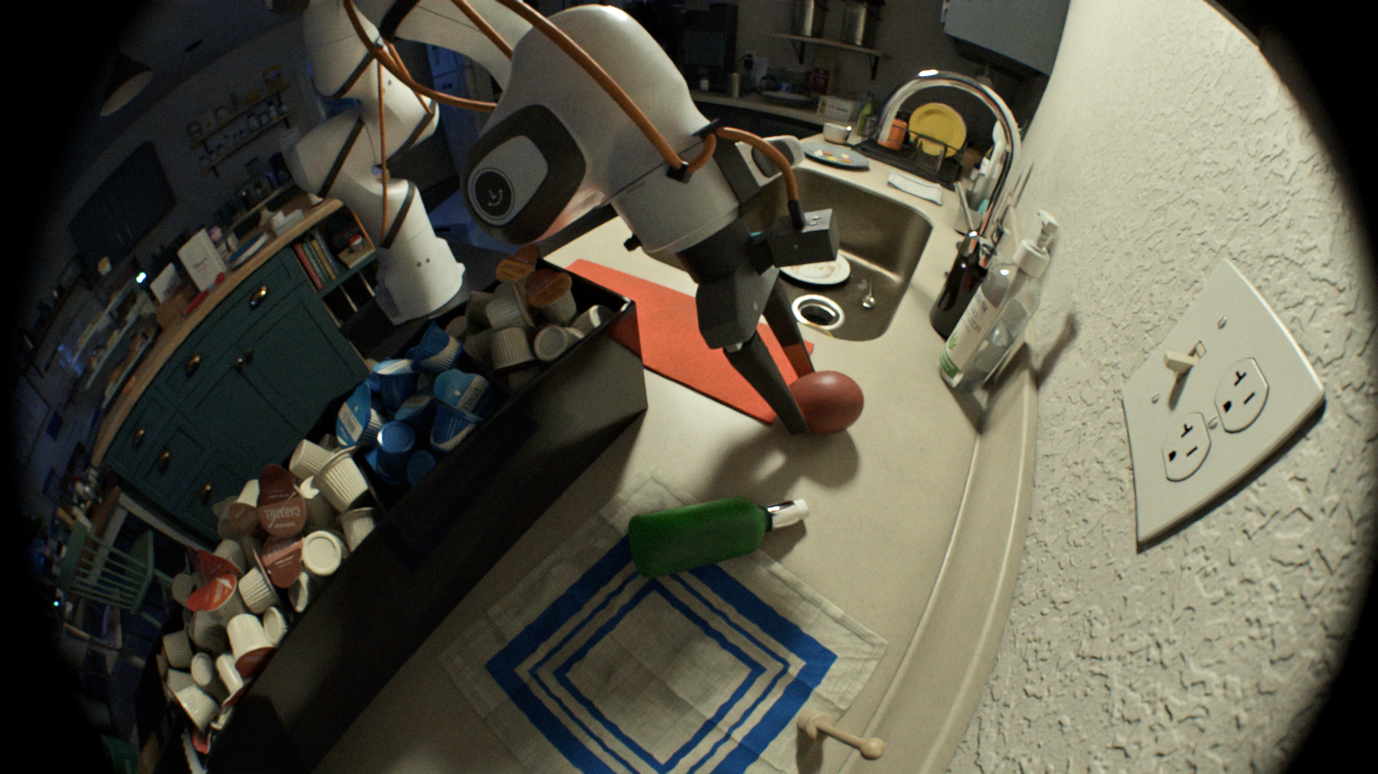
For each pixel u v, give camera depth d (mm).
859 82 1530
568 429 277
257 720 76
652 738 200
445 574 221
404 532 176
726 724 208
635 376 323
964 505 310
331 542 143
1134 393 136
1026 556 191
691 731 205
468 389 224
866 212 829
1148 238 142
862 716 208
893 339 447
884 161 933
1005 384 349
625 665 232
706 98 1529
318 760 123
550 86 167
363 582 156
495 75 236
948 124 893
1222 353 66
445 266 586
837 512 311
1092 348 207
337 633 143
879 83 1473
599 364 272
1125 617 82
